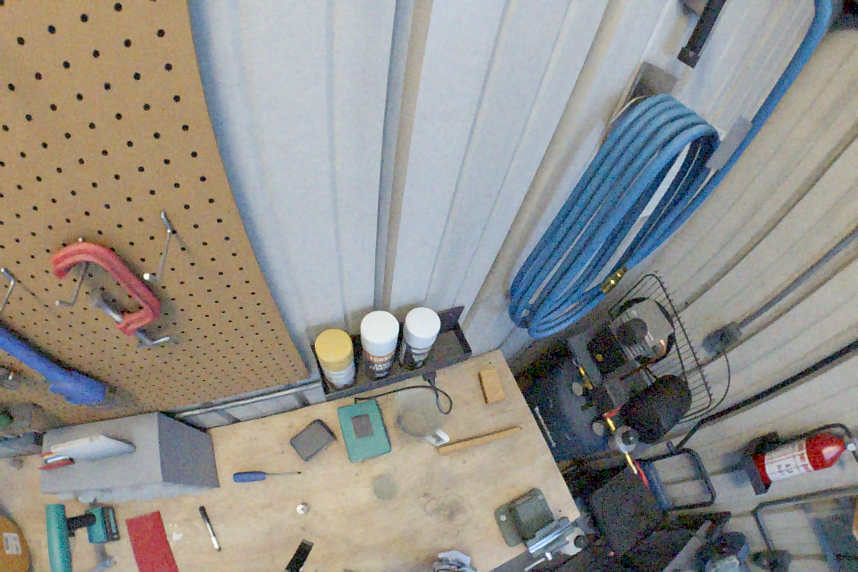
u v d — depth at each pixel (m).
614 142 0.345
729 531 0.695
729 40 0.276
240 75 0.190
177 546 0.535
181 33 0.128
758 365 0.671
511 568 1.284
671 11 0.230
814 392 0.477
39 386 0.291
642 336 0.759
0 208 0.120
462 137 0.325
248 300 0.372
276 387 0.687
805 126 0.407
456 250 0.503
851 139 0.311
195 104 0.172
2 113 0.084
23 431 0.355
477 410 0.948
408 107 0.282
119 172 0.176
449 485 0.799
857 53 0.226
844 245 0.375
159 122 0.167
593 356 0.982
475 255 0.541
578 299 0.703
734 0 0.212
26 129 0.103
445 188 0.382
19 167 0.115
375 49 0.216
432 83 0.260
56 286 0.207
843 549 0.294
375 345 0.502
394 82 0.264
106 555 0.435
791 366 0.557
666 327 0.791
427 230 0.436
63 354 0.277
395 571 0.634
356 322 0.573
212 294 0.335
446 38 0.225
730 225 0.719
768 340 0.635
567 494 0.810
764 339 0.649
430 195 0.383
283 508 0.685
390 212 0.405
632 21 0.240
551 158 0.412
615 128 0.340
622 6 0.225
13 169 0.112
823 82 0.322
